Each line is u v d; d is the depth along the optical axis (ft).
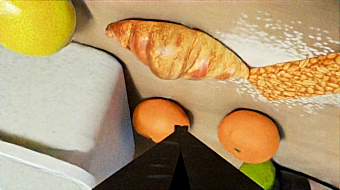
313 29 1.228
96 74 1.615
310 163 2.008
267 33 1.304
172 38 1.342
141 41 1.370
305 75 1.340
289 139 1.863
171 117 1.810
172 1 1.312
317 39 1.259
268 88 1.466
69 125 1.511
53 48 1.374
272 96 1.503
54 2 1.308
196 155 0.381
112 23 1.421
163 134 1.818
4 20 1.265
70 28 1.379
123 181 0.334
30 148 1.460
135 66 1.727
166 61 1.355
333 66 1.262
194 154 0.383
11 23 1.268
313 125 1.696
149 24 1.379
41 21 1.287
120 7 1.419
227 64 1.400
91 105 1.560
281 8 1.195
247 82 1.571
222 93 1.699
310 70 1.310
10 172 2.535
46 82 1.587
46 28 1.305
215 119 1.917
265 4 1.200
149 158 0.375
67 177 1.403
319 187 2.070
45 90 1.571
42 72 1.606
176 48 1.338
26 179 2.524
